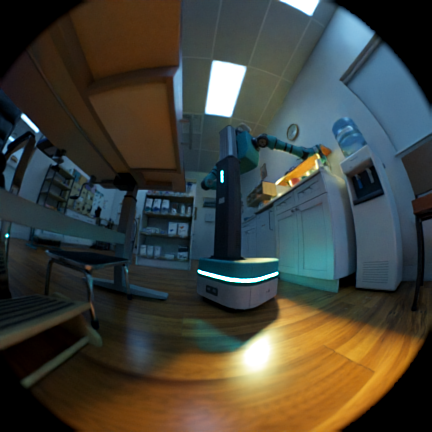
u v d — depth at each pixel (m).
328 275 0.628
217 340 0.336
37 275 0.361
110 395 0.069
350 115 0.652
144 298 0.637
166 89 0.208
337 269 0.600
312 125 1.255
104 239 0.493
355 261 0.635
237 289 0.559
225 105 2.151
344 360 0.107
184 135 3.053
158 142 0.395
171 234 1.956
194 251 4.117
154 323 0.404
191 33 0.780
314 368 0.133
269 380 0.145
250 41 0.843
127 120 0.289
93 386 0.069
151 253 1.855
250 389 0.129
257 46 0.901
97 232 0.442
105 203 3.684
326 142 1.089
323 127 1.078
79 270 0.302
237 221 0.752
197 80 1.634
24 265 0.352
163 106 0.262
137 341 0.272
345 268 0.609
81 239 2.288
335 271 0.595
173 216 2.104
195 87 1.779
